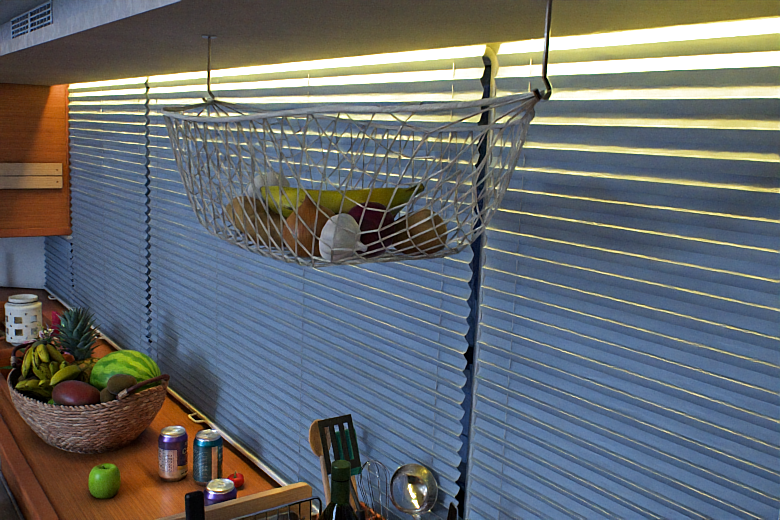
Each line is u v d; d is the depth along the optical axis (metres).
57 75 2.289
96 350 2.749
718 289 0.859
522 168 1.086
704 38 0.847
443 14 0.812
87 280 3.022
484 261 1.194
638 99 0.920
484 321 1.172
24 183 3.035
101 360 1.936
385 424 1.401
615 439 0.986
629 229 0.943
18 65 1.911
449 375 1.251
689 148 0.877
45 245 3.632
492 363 1.160
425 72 1.255
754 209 0.820
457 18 0.836
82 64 1.784
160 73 1.994
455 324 1.232
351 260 0.804
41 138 3.068
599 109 0.975
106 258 2.793
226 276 1.941
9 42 1.536
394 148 1.337
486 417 1.174
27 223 3.087
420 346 1.310
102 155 2.752
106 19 1.006
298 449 1.688
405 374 1.346
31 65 1.891
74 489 1.710
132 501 1.668
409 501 1.287
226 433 1.982
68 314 2.014
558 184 1.042
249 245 0.882
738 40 0.817
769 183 0.804
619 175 0.955
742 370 0.843
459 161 1.195
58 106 3.086
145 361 1.932
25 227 3.085
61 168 3.107
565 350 1.040
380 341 1.405
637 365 0.954
